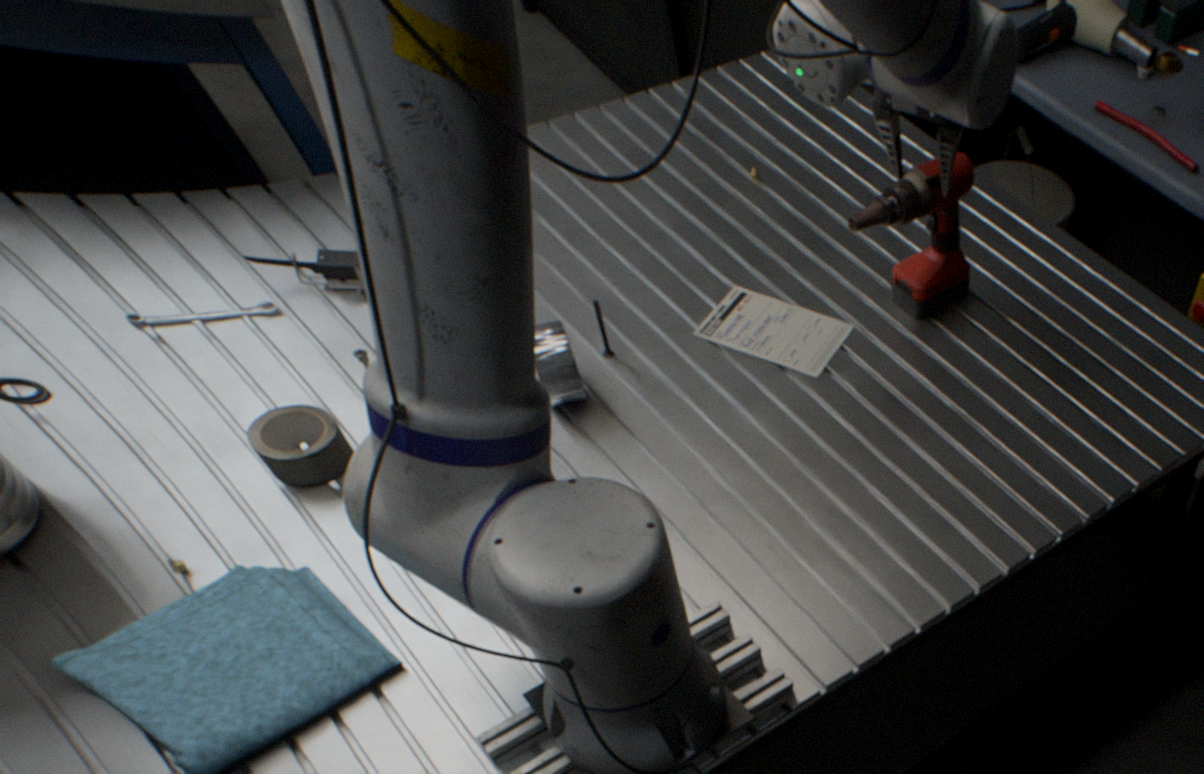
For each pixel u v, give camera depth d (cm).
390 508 89.3
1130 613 224.0
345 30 66.6
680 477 133.0
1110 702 211.0
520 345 83.0
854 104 185.6
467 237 74.3
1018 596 193.9
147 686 107.1
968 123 103.8
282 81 158.3
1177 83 183.2
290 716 107.5
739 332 148.9
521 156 74.7
